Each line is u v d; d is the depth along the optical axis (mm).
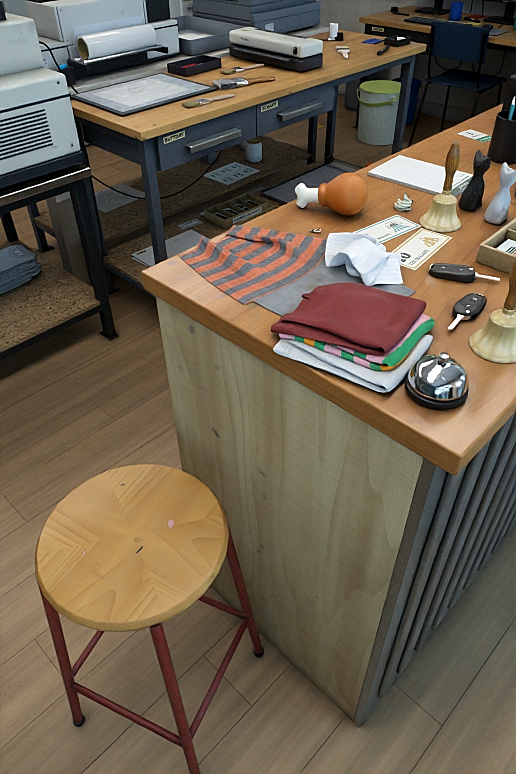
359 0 4796
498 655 1525
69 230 2585
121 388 2328
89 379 2371
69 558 1002
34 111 1887
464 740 1377
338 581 1111
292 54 2510
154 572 980
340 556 1058
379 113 4186
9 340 2241
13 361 2463
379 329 853
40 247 3158
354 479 908
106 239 2859
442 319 932
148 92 2299
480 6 4192
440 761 1345
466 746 1368
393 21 4021
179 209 3106
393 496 859
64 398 2287
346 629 1188
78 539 1030
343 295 924
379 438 817
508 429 943
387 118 4209
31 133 1910
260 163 3565
